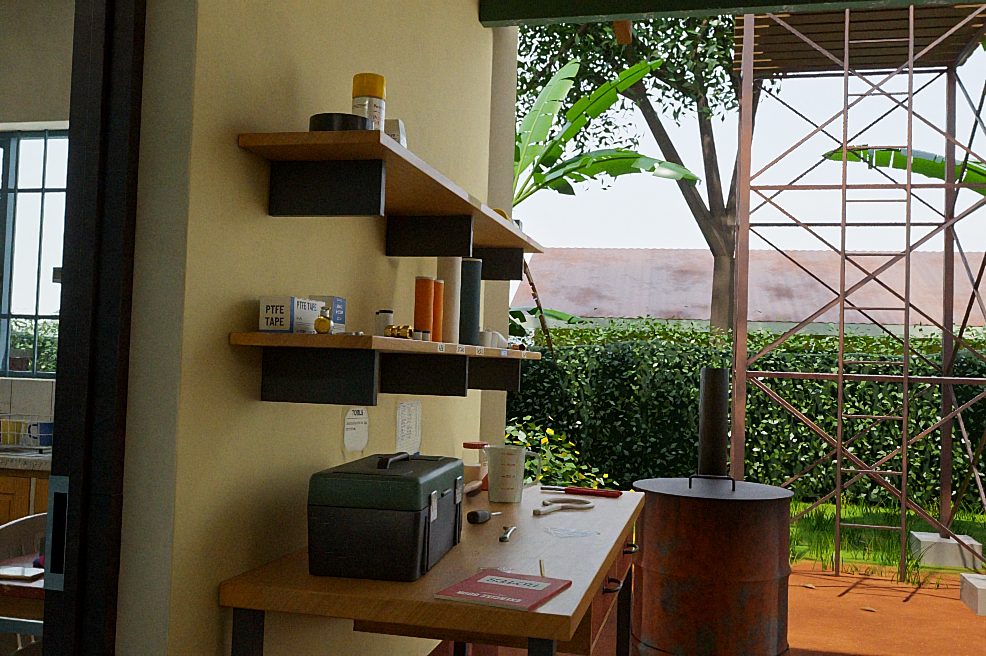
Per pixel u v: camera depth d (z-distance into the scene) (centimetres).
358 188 167.5
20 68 403.5
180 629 146.6
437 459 192.3
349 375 166.2
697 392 998.8
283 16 175.9
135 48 146.7
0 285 417.3
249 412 166.7
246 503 166.4
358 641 220.7
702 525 298.5
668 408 986.3
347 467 172.9
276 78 173.7
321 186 169.1
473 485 264.6
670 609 302.3
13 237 413.8
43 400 392.3
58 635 144.3
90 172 145.4
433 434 275.4
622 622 283.0
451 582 162.5
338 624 208.7
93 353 145.2
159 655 143.6
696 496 299.1
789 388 987.5
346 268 208.4
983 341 1016.2
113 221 145.5
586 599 160.7
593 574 172.4
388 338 160.3
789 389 987.3
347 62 206.2
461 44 295.0
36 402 393.1
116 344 144.3
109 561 143.3
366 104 180.6
